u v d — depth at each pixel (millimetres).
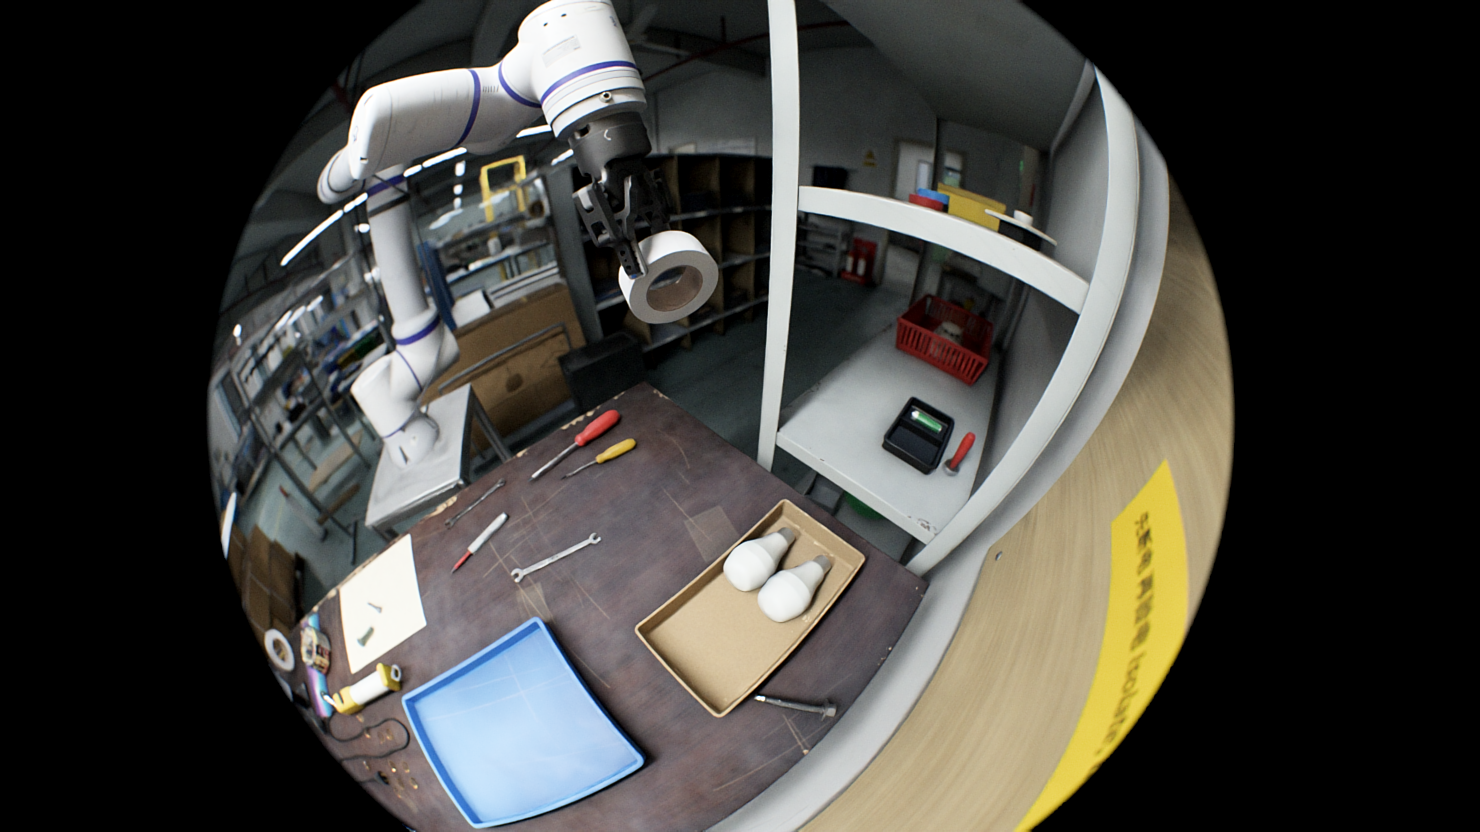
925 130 2049
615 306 2242
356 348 2276
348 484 1366
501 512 451
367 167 75
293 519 871
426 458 634
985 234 175
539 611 336
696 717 249
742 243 2383
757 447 1692
